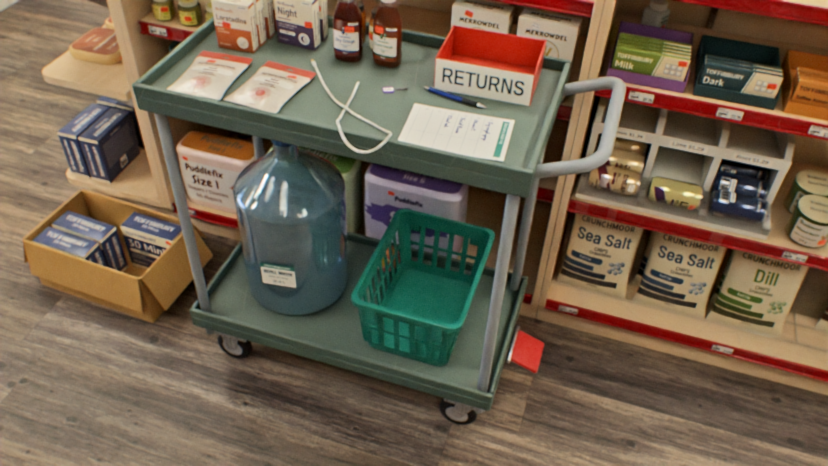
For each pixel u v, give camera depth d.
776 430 1.945
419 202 2.029
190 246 1.747
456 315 1.933
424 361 1.811
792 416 1.979
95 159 2.342
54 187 2.577
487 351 1.648
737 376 2.072
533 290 2.111
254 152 2.192
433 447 1.874
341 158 2.127
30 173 2.630
